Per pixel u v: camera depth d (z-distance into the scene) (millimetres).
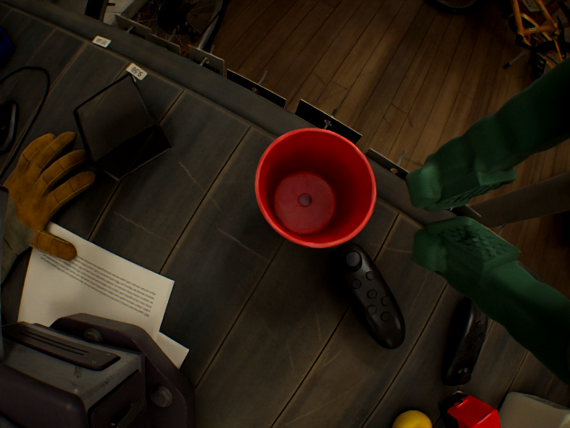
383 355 374
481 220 803
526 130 79
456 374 349
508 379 379
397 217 403
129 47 412
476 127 101
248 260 380
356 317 379
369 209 303
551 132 71
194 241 378
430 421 330
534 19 1454
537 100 72
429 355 378
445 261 129
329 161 355
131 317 356
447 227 133
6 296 338
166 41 428
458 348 349
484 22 1568
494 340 387
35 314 340
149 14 1386
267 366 361
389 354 375
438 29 1509
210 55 429
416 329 382
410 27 1490
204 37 1286
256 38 1399
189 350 357
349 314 379
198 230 381
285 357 365
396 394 366
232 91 411
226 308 369
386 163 433
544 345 76
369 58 1430
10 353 176
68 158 355
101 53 408
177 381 318
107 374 211
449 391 371
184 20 1004
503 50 1543
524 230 1364
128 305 358
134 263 368
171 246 375
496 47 1540
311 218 386
